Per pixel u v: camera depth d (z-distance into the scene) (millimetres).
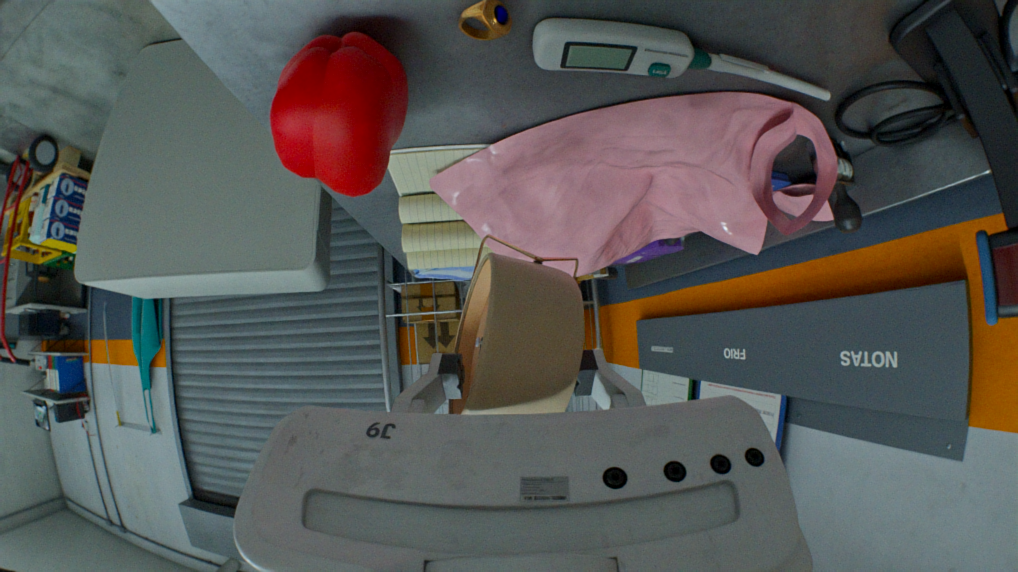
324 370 1654
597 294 1092
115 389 1514
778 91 167
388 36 139
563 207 331
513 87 195
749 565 61
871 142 193
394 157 265
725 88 179
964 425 107
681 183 319
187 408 1555
